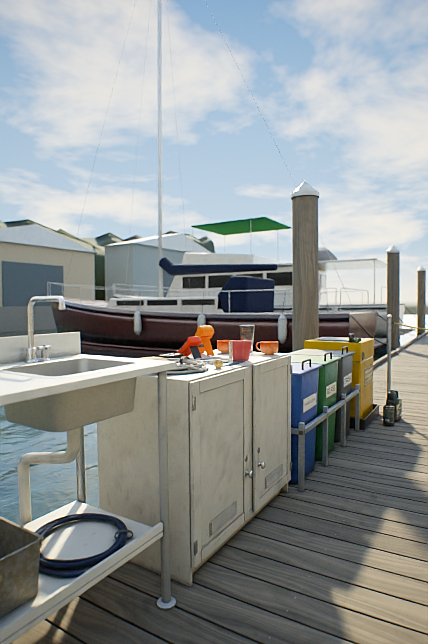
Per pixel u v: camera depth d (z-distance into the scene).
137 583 1.615
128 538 1.415
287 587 1.586
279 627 1.378
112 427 1.776
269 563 1.744
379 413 4.163
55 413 1.175
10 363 1.449
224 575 1.666
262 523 2.078
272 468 2.203
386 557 1.765
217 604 1.496
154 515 1.673
